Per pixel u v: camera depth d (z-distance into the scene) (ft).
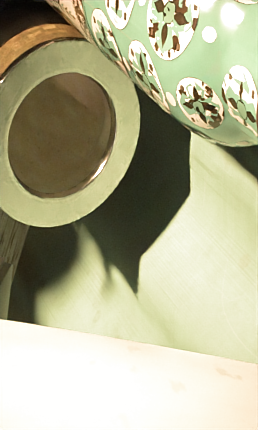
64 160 1.448
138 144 1.617
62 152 1.463
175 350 0.555
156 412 0.415
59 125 1.489
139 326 1.554
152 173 1.557
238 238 1.345
